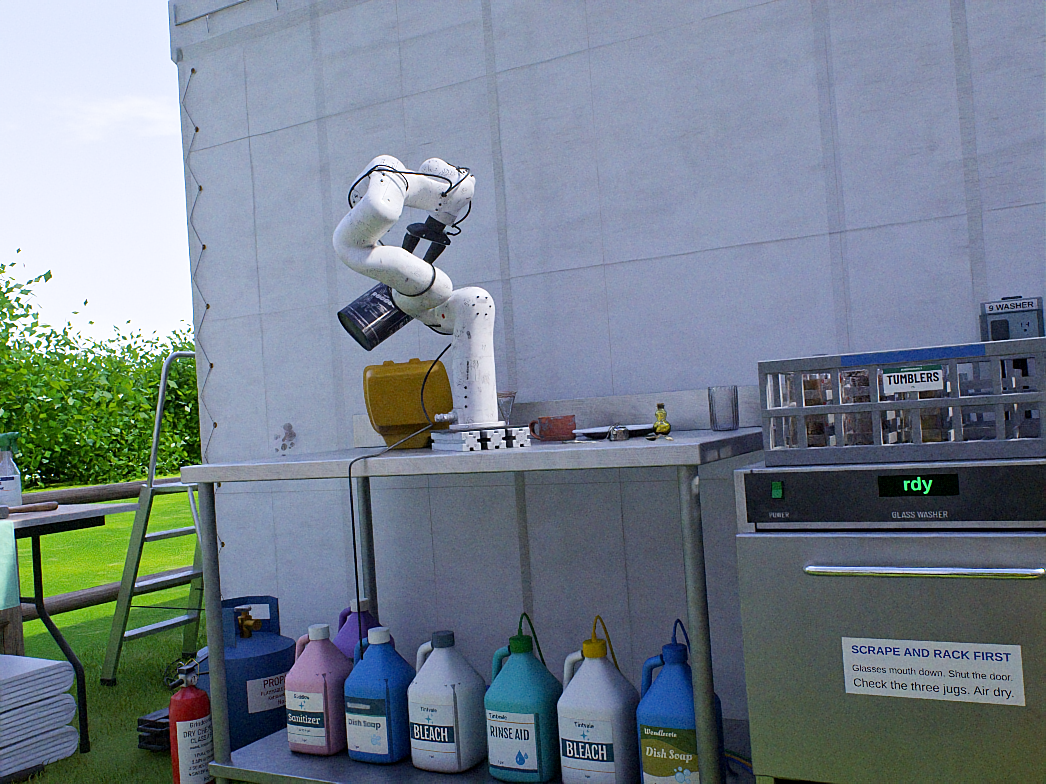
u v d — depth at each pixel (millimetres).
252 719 2761
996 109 2185
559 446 1996
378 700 2232
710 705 1761
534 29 2732
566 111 2688
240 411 3273
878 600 1580
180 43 3379
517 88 2757
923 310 2269
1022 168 2164
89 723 3420
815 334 2382
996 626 1499
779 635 1656
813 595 1629
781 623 1654
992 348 1554
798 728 1643
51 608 3961
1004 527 1520
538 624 2754
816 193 2376
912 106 2273
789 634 1648
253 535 3254
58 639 3163
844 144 2343
